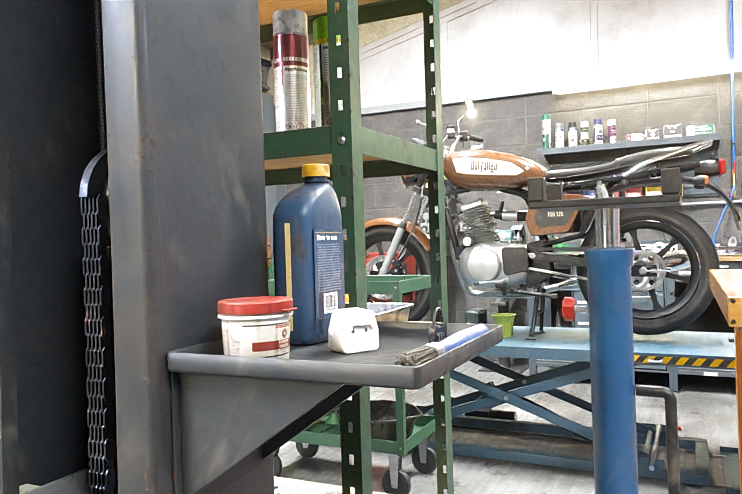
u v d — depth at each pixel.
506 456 3.087
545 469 3.015
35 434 0.924
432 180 1.411
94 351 0.836
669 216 2.966
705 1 4.893
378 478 2.960
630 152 5.123
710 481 2.832
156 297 0.728
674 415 1.062
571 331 3.399
